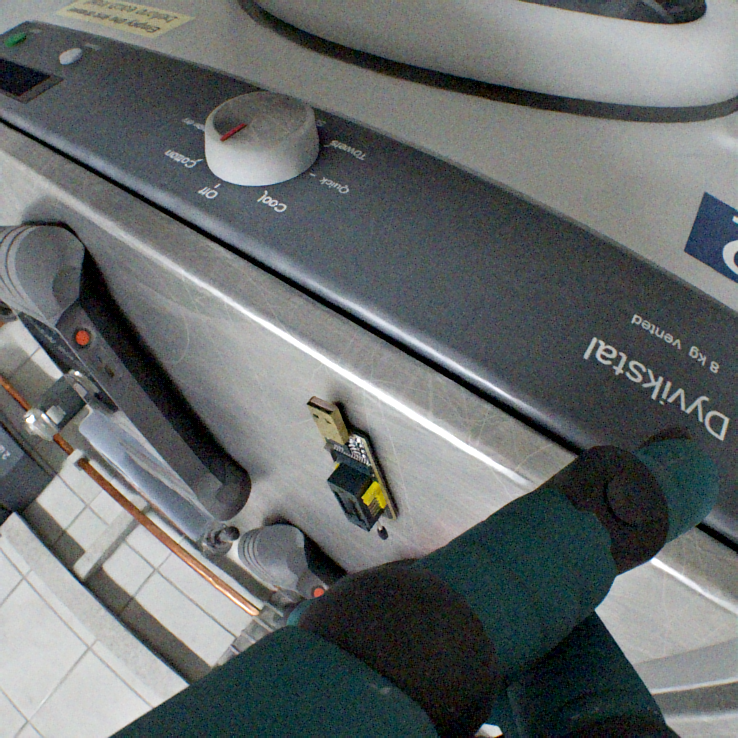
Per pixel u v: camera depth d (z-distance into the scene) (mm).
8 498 711
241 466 378
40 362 910
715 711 224
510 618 53
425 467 202
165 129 259
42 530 750
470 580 56
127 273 248
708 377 193
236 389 267
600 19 273
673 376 192
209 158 233
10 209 308
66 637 668
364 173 243
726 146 294
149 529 737
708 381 192
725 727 224
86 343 274
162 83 285
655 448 80
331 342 195
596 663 59
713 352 200
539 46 270
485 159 260
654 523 67
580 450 181
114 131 259
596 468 69
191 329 247
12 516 721
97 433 468
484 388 191
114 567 732
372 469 225
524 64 277
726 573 154
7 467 691
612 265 221
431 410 183
